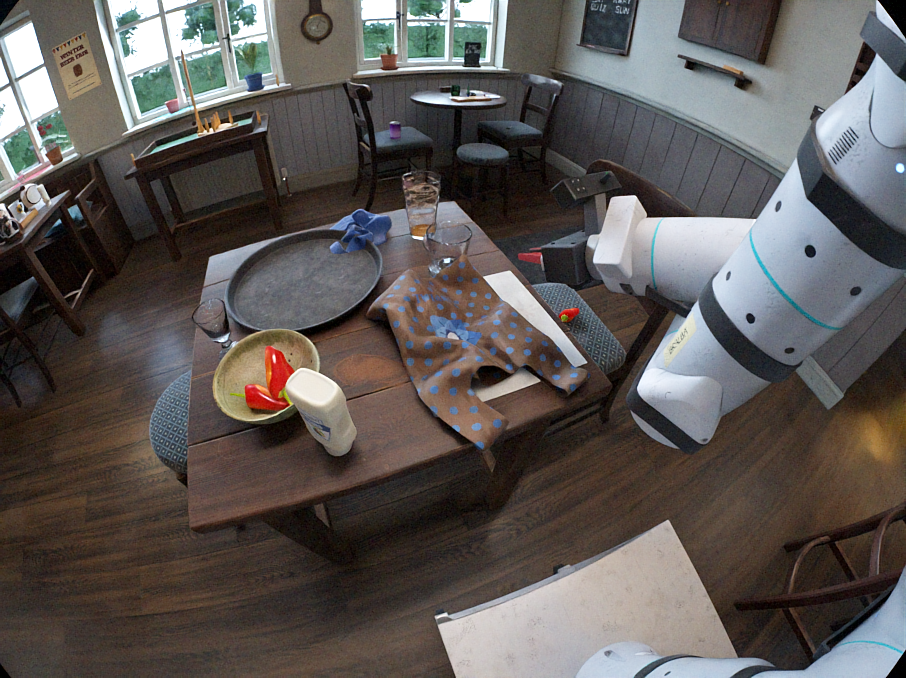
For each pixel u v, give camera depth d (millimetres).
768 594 833
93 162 1656
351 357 600
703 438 300
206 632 776
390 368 587
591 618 412
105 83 1405
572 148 2916
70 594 711
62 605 670
